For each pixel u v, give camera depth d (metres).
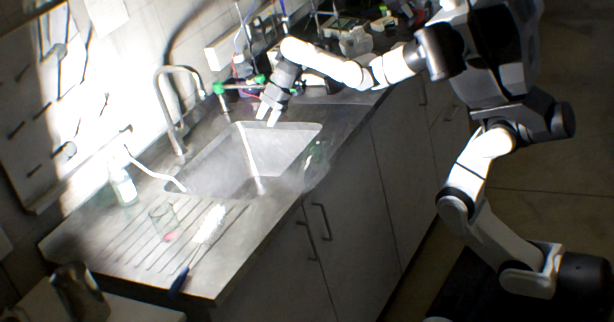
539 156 3.428
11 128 1.862
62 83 2.012
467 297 2.428
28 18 1.901
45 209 1.929
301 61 2.081
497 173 3.395
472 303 2.423
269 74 2.822
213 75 2.674
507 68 1.859
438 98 2.990
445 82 3.057
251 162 2.591
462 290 2.475
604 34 4.493
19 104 1.879
